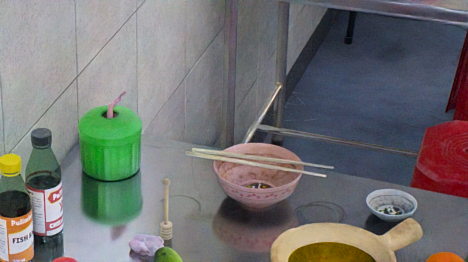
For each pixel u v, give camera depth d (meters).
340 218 2.274
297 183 2.294
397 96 4.159
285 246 2.082
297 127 4.024
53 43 2.388
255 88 3.770
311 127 4.020
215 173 2.414
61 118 2.484
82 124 2.397
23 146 2.344
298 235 2.103
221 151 2.346
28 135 2.356
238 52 3.540
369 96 4.167
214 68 3.357
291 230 2.101
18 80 2.276
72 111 2.529
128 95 2.802
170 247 2.224
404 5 2.990
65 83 2.472
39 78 2.357
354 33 4.545
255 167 2.380
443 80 4.234
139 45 2.811
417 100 4.132
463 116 3.732
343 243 2.098
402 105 4.109
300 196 2.337
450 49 4.413
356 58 4.388
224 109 3.338
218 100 3.440
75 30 2.478
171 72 3.042
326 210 2.297
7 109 2.255
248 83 3.689
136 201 2.347
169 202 2.340
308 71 4.326
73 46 2.477
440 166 2.961
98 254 2.216
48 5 2.339
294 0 3.095
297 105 4.138
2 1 2.167
